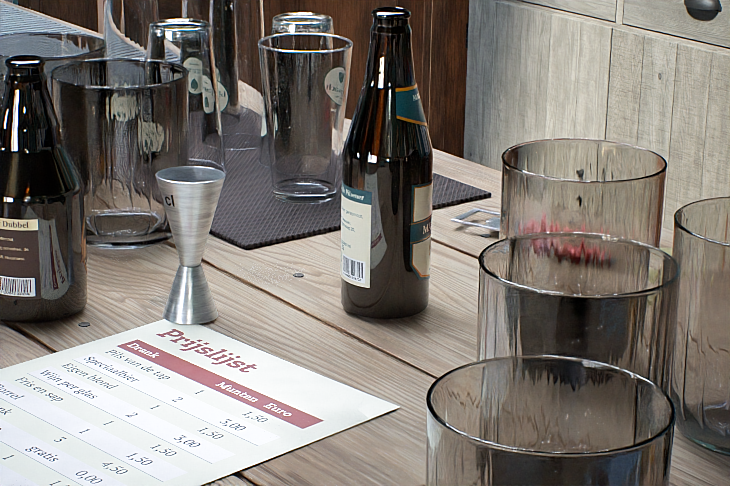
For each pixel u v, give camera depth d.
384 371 1.085
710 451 0.979
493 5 4.072
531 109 4.029
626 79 3.763
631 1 3.738
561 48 3.911
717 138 3.581
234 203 1.409
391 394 1.050
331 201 1.419
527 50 4.004
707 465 0.962
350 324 1.161
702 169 3.632
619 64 3.772
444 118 4.275
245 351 1.110
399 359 1.108
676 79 3.644
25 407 1.018
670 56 3.646
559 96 3.944
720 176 3.593
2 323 1.153
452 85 4.262
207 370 1.079
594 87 3.847
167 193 1.130
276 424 1.002
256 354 1.106
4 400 1.028
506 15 4.041
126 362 1.088
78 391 1.043
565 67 3.911
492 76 4.122
